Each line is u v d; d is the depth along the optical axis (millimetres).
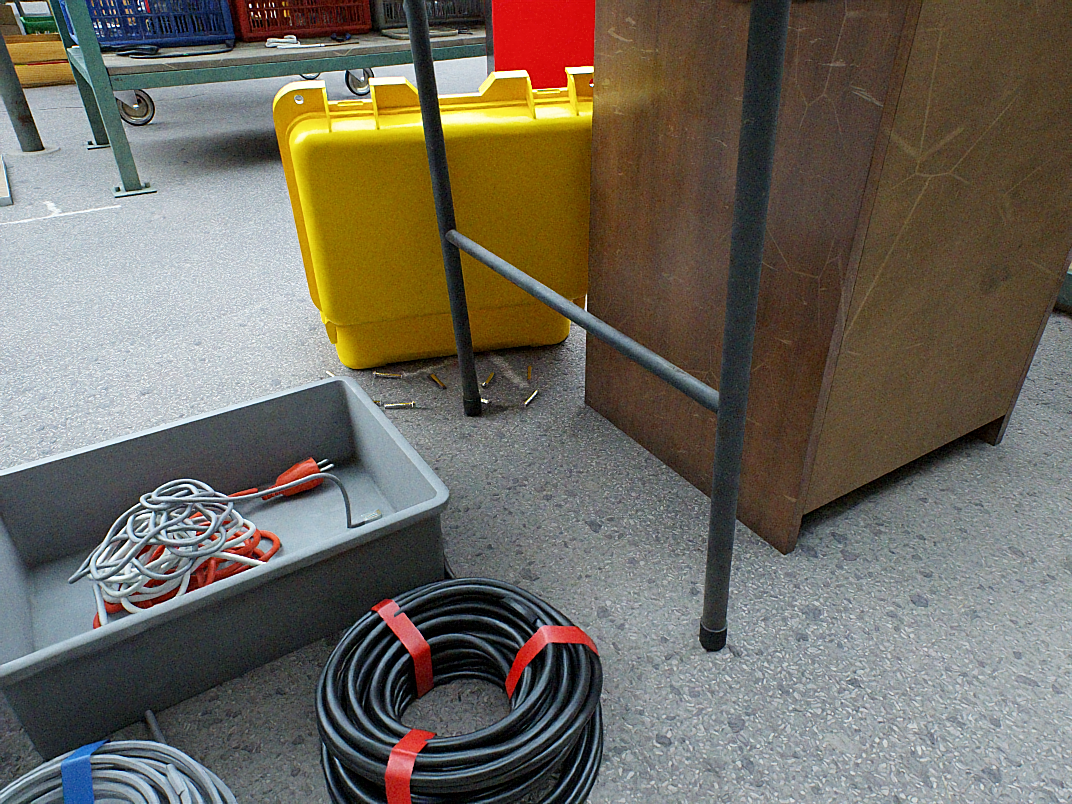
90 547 872
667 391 941
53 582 827
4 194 1970
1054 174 780
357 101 918
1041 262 851
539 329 1241
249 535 796
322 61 2140
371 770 532
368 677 663
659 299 902
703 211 797
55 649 604
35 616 787
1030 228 805
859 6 593
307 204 934
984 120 676
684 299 863
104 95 1912
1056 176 784
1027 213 787
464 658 721
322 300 1036
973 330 841
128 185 2023
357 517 894
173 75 1971
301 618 729
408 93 920
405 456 817
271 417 926
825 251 682
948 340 822
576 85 963
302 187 920
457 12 2561
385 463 893
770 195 716
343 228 962
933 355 820
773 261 736
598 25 855
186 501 768
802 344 735
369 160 911
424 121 869
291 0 2284
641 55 810
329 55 2143
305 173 905
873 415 810
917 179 664
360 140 895
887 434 846
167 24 2157
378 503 928
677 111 788
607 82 869
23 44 3245
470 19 2586
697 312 851
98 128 2438
